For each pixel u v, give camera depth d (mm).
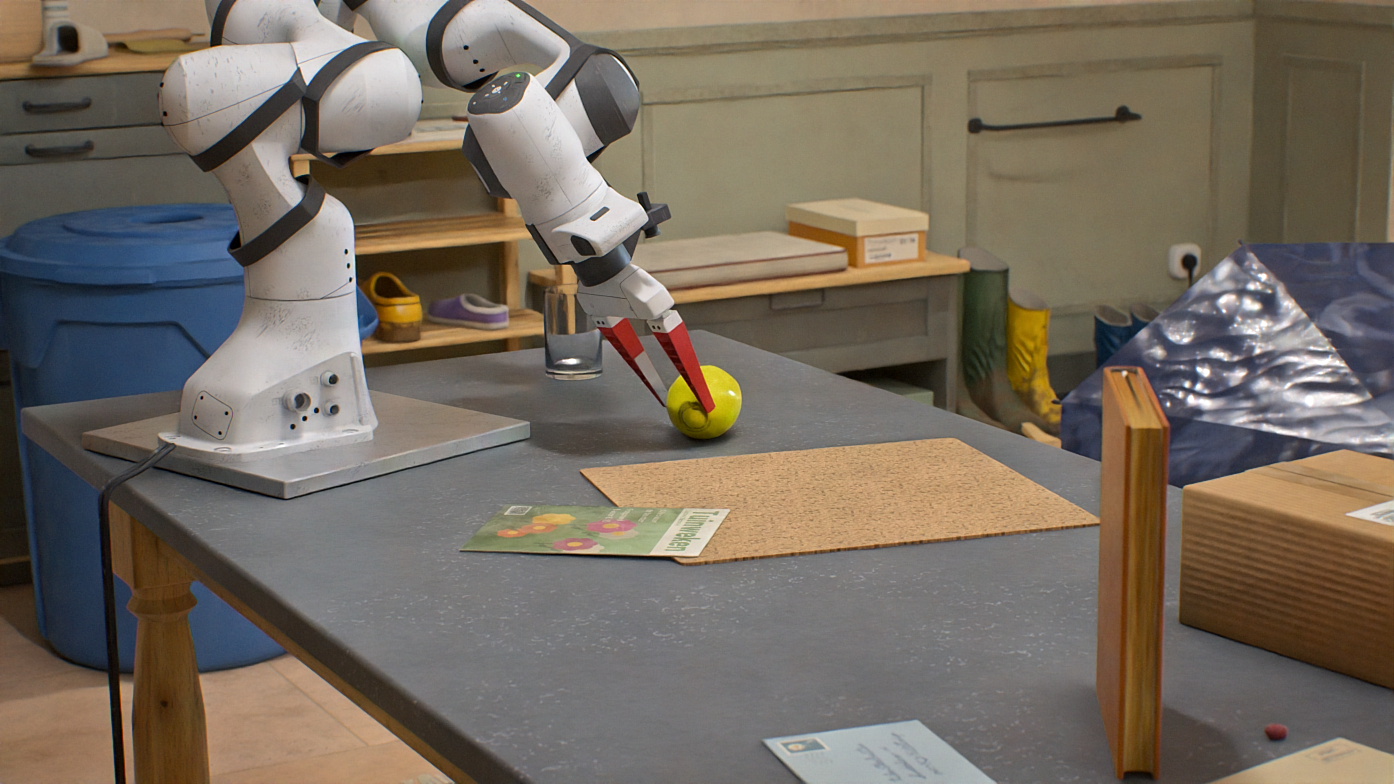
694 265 5280
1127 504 1602
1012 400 5921
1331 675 1838
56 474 4277
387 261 5380
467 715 1777
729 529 2234
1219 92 6372
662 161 5654
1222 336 3809
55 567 4339
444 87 2716
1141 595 1622
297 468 2412
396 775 3836
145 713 2763
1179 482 3672
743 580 2092
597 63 2522
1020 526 2232
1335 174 6199
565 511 2296
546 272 5514
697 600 2038
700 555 2155
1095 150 6227
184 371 4180
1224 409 3700
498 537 2219
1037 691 1812
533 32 2617
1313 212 6282
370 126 2493
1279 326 3781
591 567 2135
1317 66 6202
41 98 4668
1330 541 1830
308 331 2502
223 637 4308
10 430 4758
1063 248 6234
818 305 5426
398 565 2148
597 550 2169
